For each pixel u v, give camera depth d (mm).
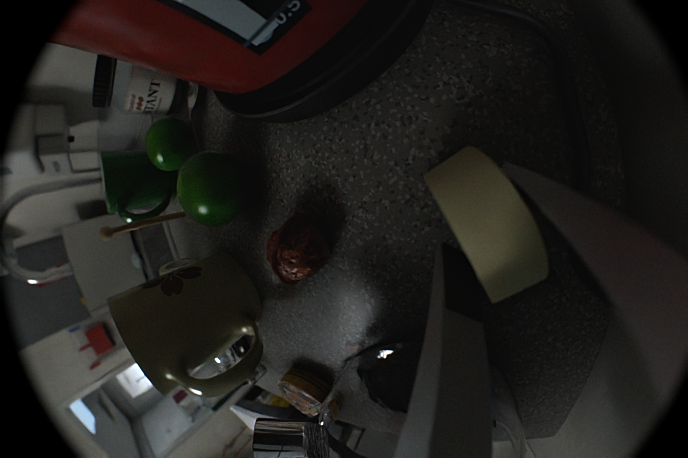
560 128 61
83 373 570
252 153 136
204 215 108
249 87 79
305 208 128
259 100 100
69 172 142
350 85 85
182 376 83
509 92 67
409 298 115
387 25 63
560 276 75
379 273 119
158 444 1377
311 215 128
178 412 2159
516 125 70
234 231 169
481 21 60
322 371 175
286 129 119
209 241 198
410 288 113
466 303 56
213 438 1337
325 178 117
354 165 108
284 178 129
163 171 181
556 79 54
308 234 109
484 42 63
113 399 1542
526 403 96
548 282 79
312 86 86
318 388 165
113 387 1657
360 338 140
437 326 51
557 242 73
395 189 102
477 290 63
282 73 73
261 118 102
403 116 90
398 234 108
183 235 235
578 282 71
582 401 82
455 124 82
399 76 85
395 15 60
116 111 187
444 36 70
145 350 79
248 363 112
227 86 73
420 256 106
